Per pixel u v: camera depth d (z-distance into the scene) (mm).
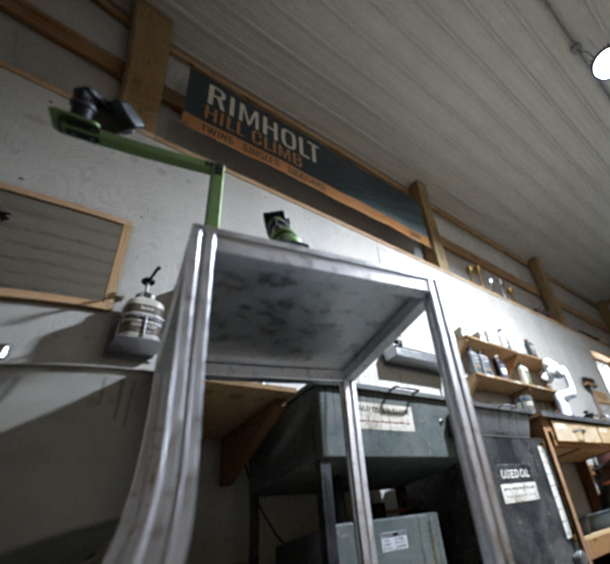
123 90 2298
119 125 1142
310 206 3182
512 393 3507
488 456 1939
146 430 986
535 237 5800
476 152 4351
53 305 1530
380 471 1688
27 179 1717
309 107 3549
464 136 4158
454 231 4934
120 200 1894
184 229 2062
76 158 1872
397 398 1714
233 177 2493
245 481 1671
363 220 3604
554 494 2173
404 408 1713
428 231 4111
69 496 922
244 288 936
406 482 2014
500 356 3583
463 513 1913
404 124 3894
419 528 1585
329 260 913
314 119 3652
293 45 3114
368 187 3590
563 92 3991
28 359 1426
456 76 3613
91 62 2452
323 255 909
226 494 1594
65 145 1878
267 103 3417
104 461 966
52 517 904
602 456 3774
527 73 3724
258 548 1495
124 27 2771
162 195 2066
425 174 4425
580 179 5042
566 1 3291
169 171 2170
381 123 3836
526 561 1755
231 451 1593
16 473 903
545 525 1983
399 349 2597
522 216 5368
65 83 2273
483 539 775
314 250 902
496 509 798
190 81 2637
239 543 1543
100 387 1014
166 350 999
